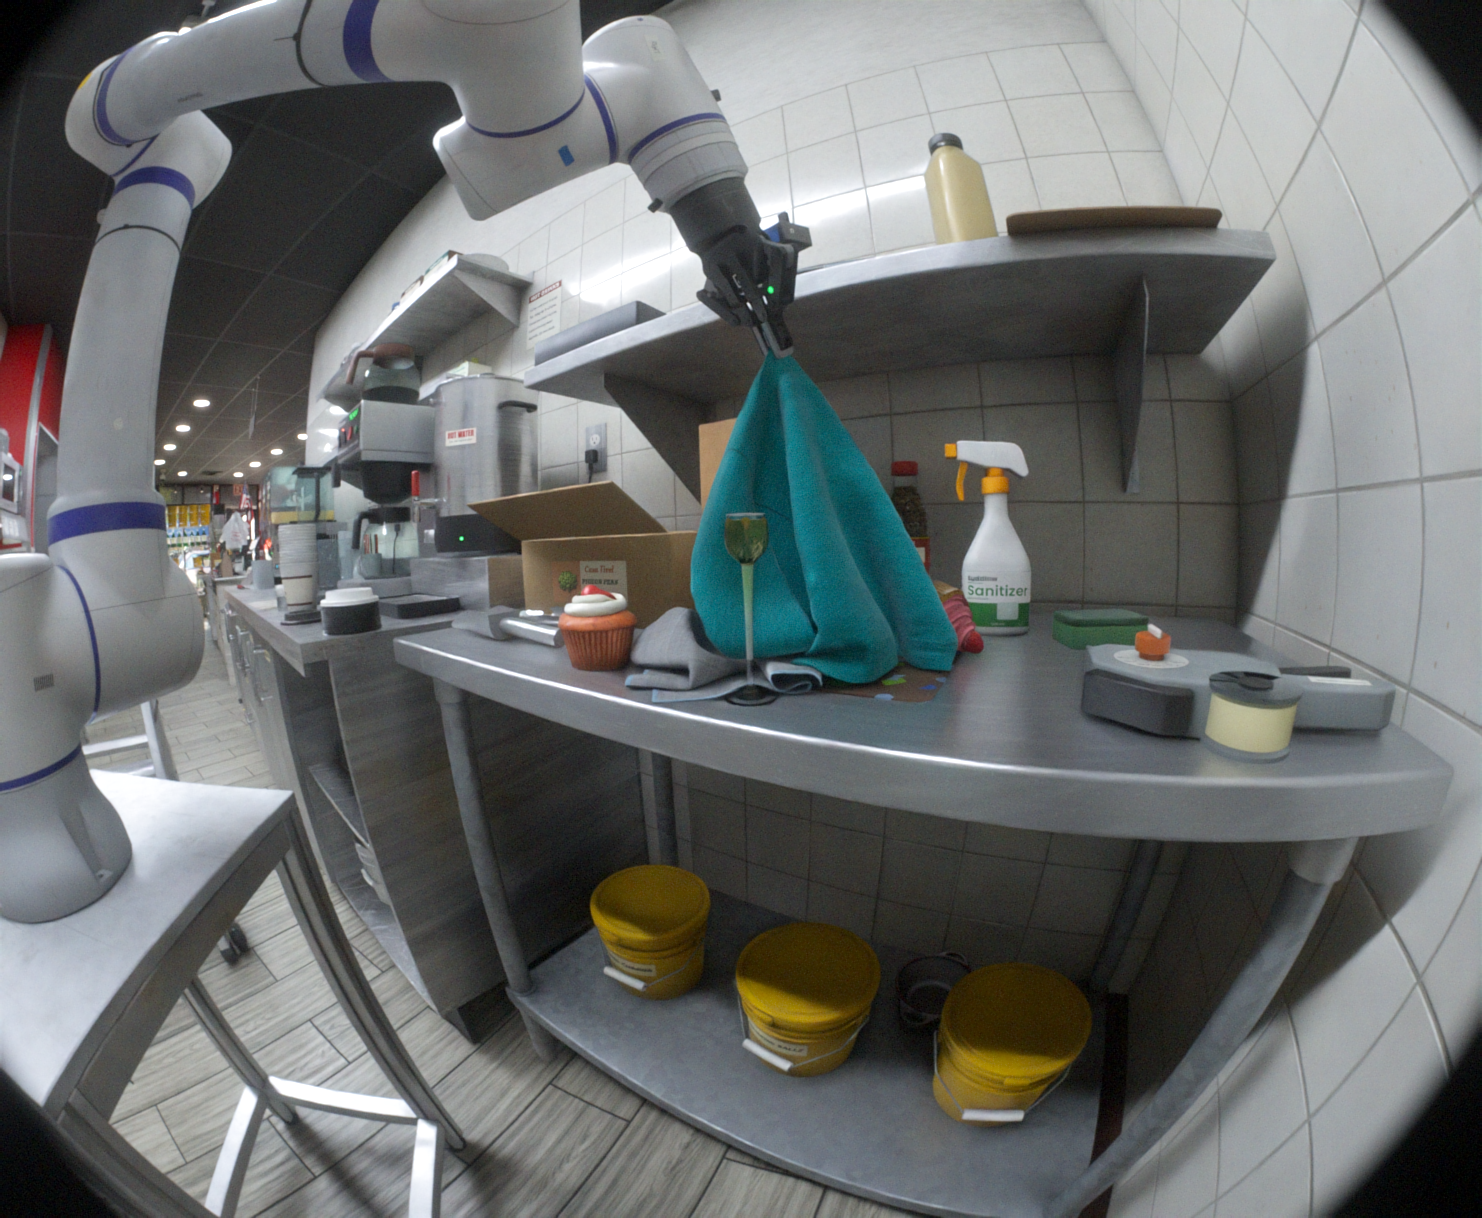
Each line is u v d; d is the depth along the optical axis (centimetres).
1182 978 40.7
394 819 68.2
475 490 92.9
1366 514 20.9
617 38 27.9
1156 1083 31.4
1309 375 27.3
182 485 648.3
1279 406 35.2
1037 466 68.2
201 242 135.5
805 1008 52.0
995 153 62.1
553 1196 40.6
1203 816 17.0
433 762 75.4
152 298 27.0
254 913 91.2
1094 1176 19.0
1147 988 51.3
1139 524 60.3
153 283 26.5
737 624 40.1
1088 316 48.4
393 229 193.2
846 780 28.2
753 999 54.3
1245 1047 18.7
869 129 73.1
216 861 26.9
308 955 84.1
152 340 28.8
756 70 83.0
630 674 44.9
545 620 67.5
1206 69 21.1
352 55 16.6
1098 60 45.3
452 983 72.0
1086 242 35.0
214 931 22.6
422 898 70.4
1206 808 17.0
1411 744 10.7
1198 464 54.0
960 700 33.8
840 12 69.2
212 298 186.3
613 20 97.9
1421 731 11.9
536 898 91.5
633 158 35.7
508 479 96.2
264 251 168.8
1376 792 10.5
